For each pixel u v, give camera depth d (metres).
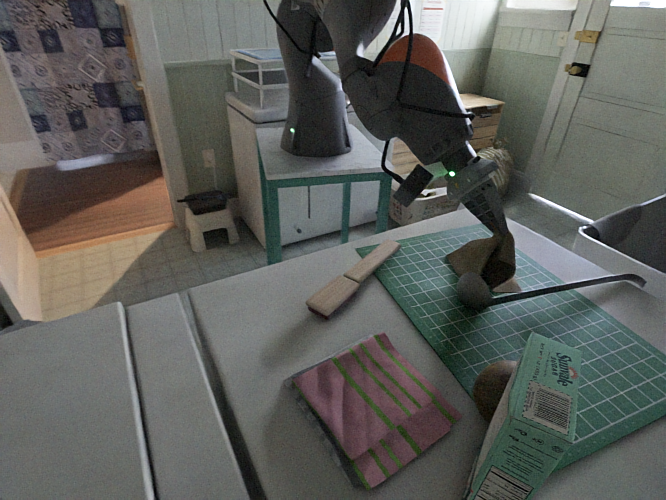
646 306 0.606
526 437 0.250
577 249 0.924
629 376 0.487
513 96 3.044
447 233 0.778
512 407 0.256
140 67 2.018
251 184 2.182
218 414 0.436
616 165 2.512
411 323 0.564
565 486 0.376
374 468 0.381
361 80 0.581
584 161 2.685
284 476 0.380
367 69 0.591
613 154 2.511
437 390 0.464
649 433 0.424
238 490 0.368
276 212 1.101
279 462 0.391
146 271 2.146
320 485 0.373
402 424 0.419
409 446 0.402
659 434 0.423
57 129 3.263
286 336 0.537
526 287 0.636
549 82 2.766
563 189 2.868
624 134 2.428
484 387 0.392
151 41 1.936
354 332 0.547
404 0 0.547
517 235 0.784
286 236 2.304
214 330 0.544
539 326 0.560
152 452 0.397
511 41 2.938
